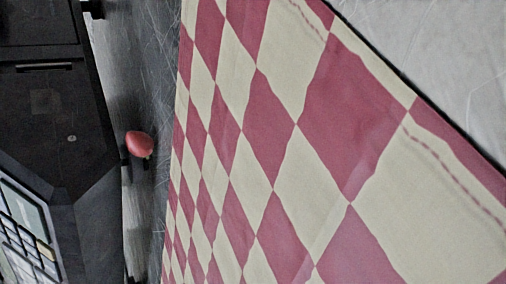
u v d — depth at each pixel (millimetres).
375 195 101
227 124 187
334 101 111
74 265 416
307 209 133
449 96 79
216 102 198
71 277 434
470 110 76
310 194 130
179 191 301
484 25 71
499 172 71
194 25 210
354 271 115
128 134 339
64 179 340
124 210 719
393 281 100
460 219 80
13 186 346
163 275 424
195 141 242
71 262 410
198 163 243
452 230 82
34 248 418
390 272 101
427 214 87
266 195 161
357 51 99
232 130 184
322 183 122
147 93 361
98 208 386
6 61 416
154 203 418
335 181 116
